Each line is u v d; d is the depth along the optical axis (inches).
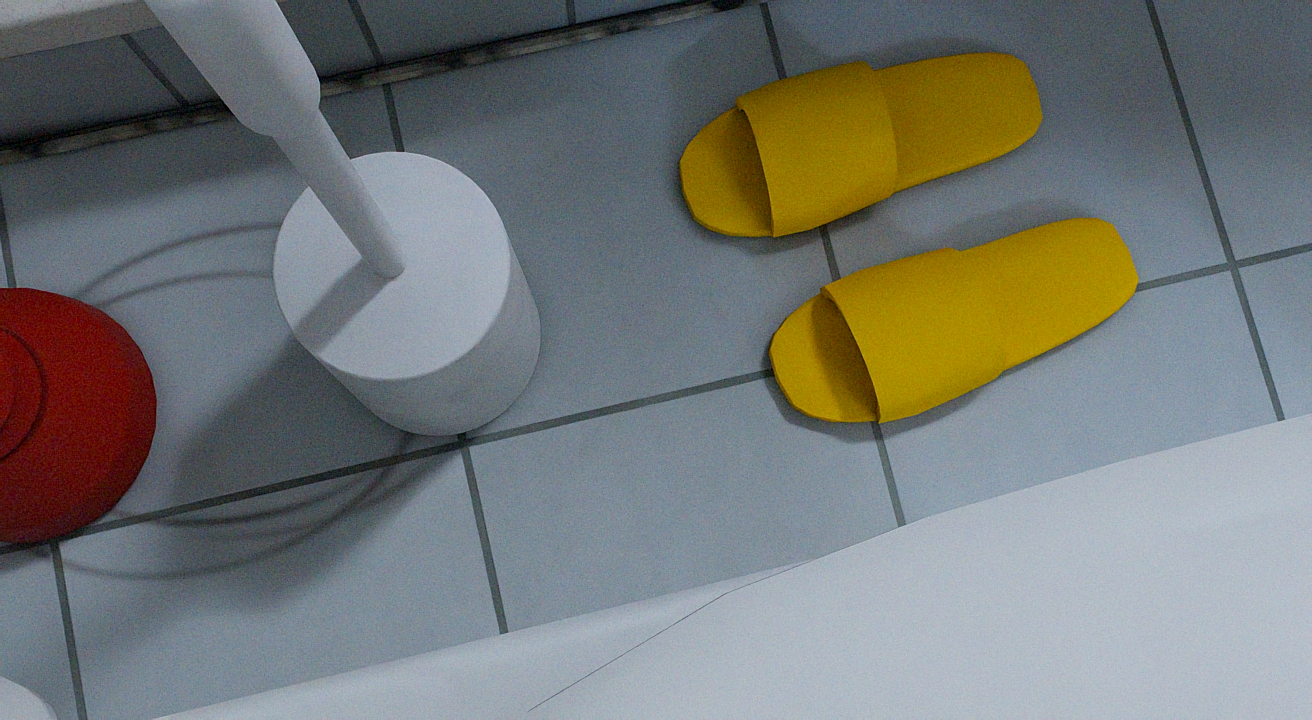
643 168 26.22
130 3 21.66
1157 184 26.44
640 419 25.36
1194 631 6.42
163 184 25.90
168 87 25.16
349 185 15.94
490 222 20.29
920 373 24.22
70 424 22.98
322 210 20.19
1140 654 6.37
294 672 24.40
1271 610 6.48
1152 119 26.68
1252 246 26.28
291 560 24.74
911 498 25.24
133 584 24.59
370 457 25.10
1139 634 6.40
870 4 26.93
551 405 25.36
